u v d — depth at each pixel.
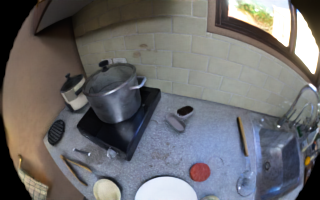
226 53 0.344
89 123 0.369
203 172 0.282
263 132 0.391
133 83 0.346
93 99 0.285
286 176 0.188
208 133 0.404
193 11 0.274
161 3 0.277
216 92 0.482
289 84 0.257
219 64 0.387
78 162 0.298
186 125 0.438
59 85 0.466
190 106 0.469
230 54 0.339
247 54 0.306
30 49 0.141
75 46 0.503
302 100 0.225
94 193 0.204
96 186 0.231
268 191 0.217
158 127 0.436
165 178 0.277
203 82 0.471
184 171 0.305
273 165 0.330
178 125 0.436
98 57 0.539
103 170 0.296
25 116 0.190
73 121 0.450
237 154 0.320
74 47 0.498
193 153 0.350
